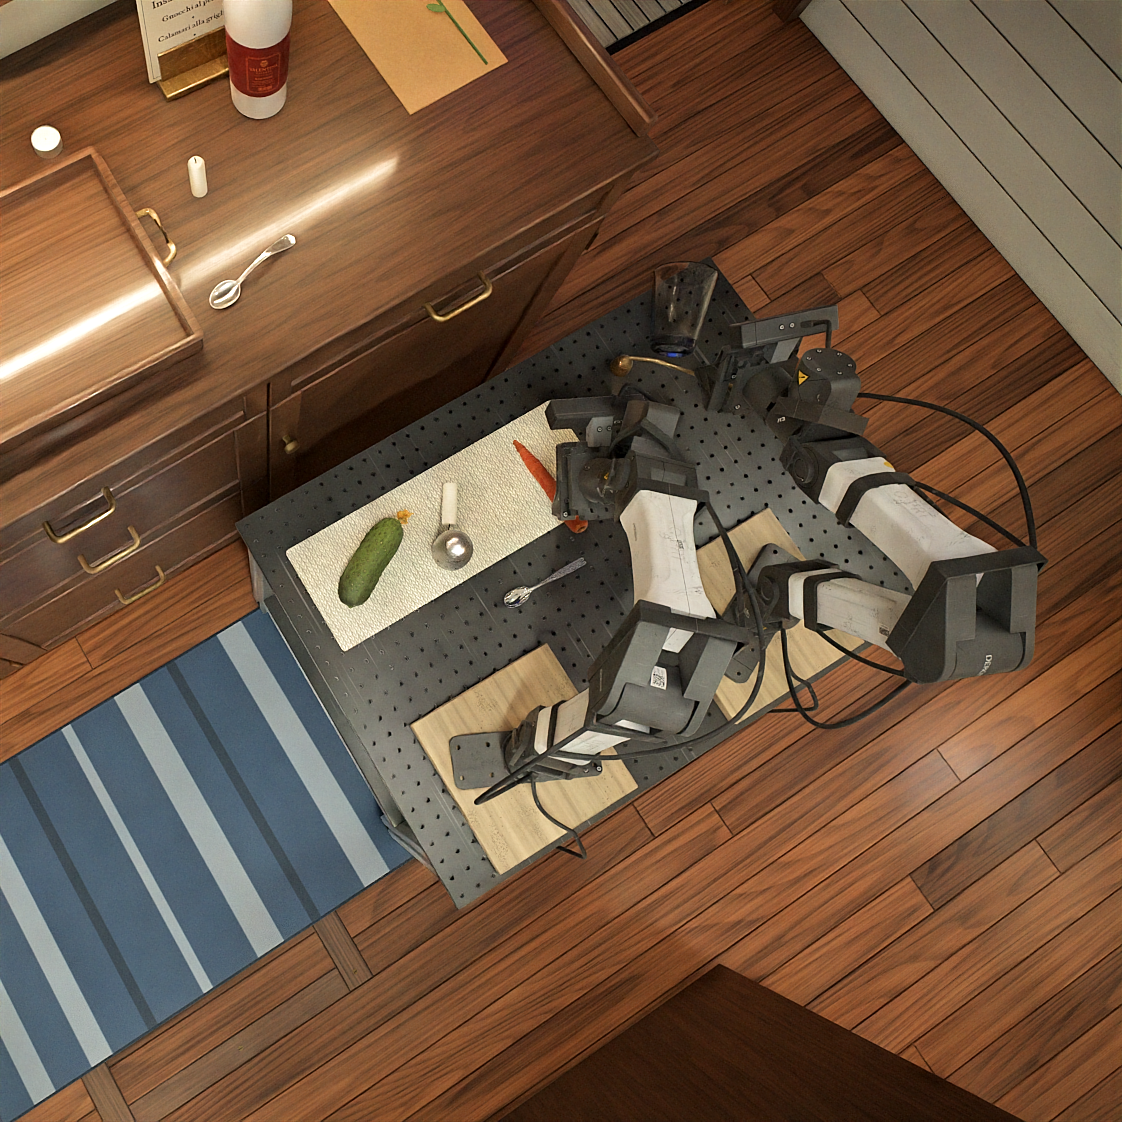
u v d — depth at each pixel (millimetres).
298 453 1608
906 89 2191
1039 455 2070
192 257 1158
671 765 1230
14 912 1837
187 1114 1763
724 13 2328
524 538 1295
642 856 1873
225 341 1133
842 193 2216
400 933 1838
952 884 1864
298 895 1847
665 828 1886
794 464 1061
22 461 1097
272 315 1141
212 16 1141
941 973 1826
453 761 1202
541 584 1277
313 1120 1762
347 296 1147
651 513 917
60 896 1844
